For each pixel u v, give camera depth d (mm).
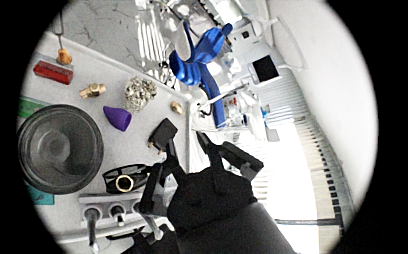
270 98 2758
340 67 533
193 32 2673
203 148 141
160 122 279
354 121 505
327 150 1184
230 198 69
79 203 86
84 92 114
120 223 88
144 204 67
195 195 68
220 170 87
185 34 461
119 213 105
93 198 99
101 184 130
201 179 88
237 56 3876
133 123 215
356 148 479
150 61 1223
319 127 1489
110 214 105
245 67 3549
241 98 644
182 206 68
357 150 460
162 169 107
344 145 724
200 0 1722
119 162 172
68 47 84
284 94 2440
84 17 410
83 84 124
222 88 1976
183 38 483
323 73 940
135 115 221
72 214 69
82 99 117
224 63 1733
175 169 95
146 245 314
